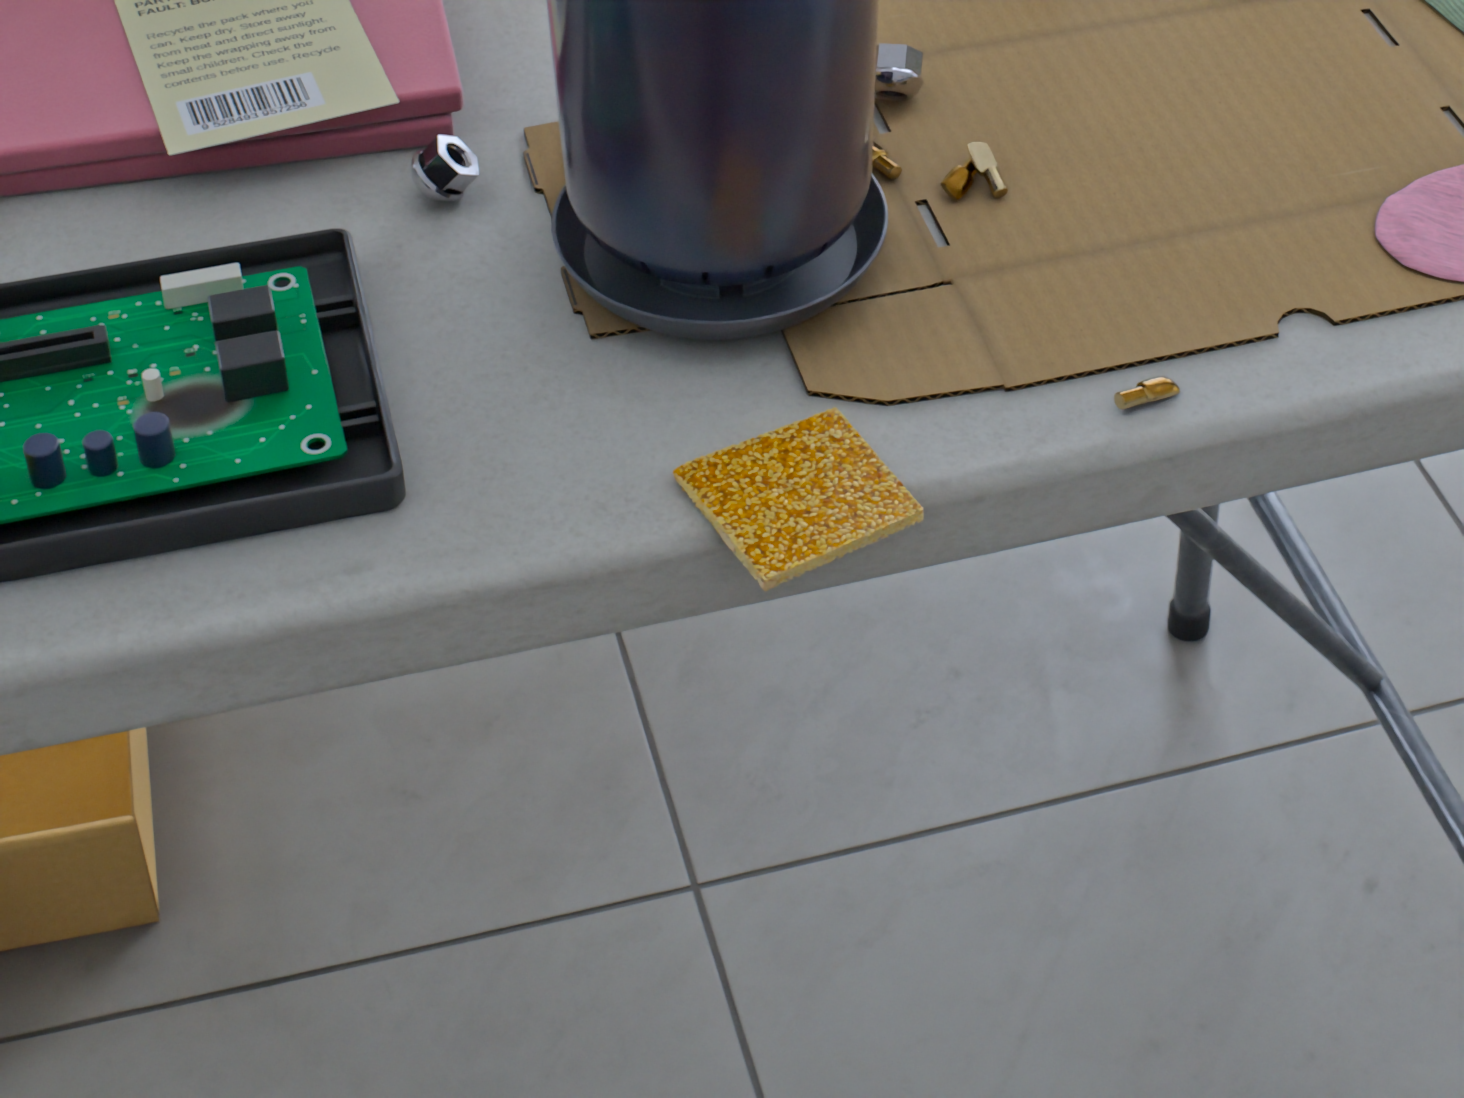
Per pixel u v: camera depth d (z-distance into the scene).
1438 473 1.972
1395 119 1.070
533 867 1.650
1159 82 1.089
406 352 0.942
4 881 1.550
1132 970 1.595
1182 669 1.804
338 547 0.860
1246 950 1.608
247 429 0.888
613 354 0.944
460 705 1.762
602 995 1.571
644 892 1.636
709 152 0.893
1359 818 1.696
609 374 0.935
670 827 1.680
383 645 0.849
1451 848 1.676
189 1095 1.502
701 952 1.599
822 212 0.929
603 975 1.583
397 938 1.601
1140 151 1.048
